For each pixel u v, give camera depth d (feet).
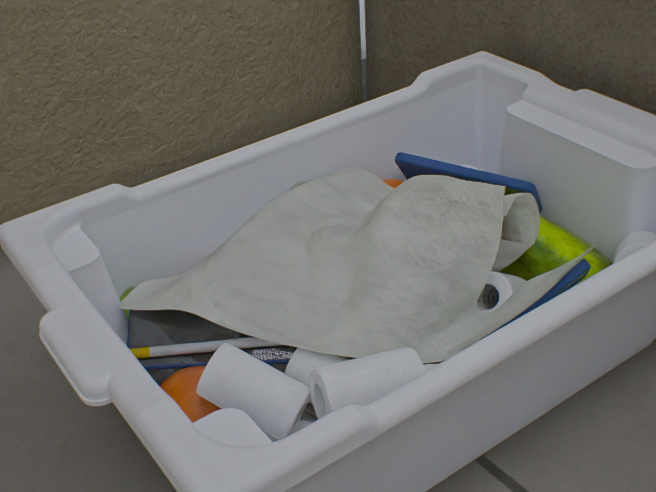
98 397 1.776
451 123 3.058
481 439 2.141
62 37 2.953
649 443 2.209
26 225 2.263
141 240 2.492
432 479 2.096
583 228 2.704
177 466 1.549
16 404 2.464
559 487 2.110
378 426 1.655
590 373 2.347
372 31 3.719
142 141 3.332
